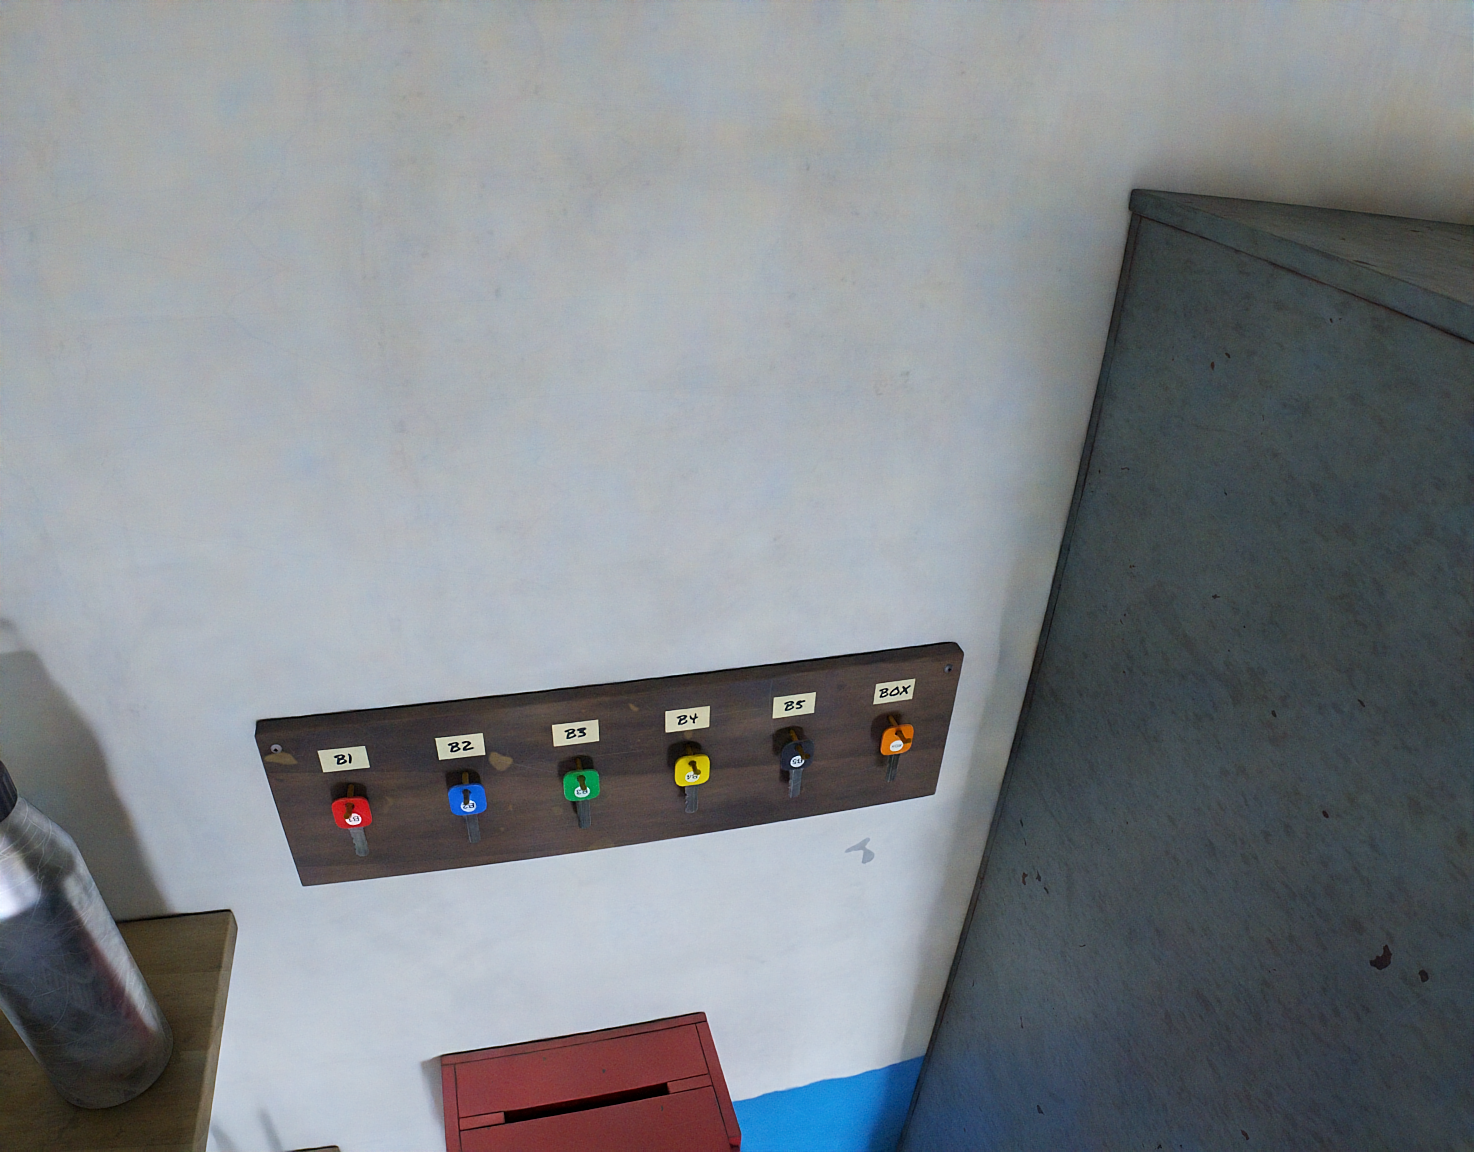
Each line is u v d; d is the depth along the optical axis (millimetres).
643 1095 885
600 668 632
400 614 570
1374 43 558
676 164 486
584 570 592
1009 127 525
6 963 427
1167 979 600
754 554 621
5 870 415
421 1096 815
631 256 504
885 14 475
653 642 633
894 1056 1000
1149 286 565
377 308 478
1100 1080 682
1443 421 383
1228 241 491
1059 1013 736
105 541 491
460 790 608
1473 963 381
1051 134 534
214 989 584
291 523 521
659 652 639
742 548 617
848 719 696
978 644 718
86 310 432
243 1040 717
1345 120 582
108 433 464
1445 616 390
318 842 617
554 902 730
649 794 678
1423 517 398
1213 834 552
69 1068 475
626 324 522
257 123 416
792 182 508
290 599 543
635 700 633
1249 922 524
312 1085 768
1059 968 733
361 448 512
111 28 377
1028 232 562
